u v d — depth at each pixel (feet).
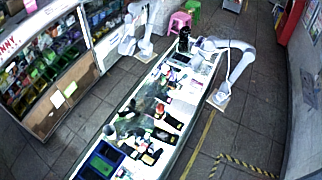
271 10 15.593
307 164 3.838
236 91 7.985
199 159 6.019
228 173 5.636
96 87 7.897
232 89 8.052
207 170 5.750
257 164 5.762
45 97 5.224
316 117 4.426
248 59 2.567
